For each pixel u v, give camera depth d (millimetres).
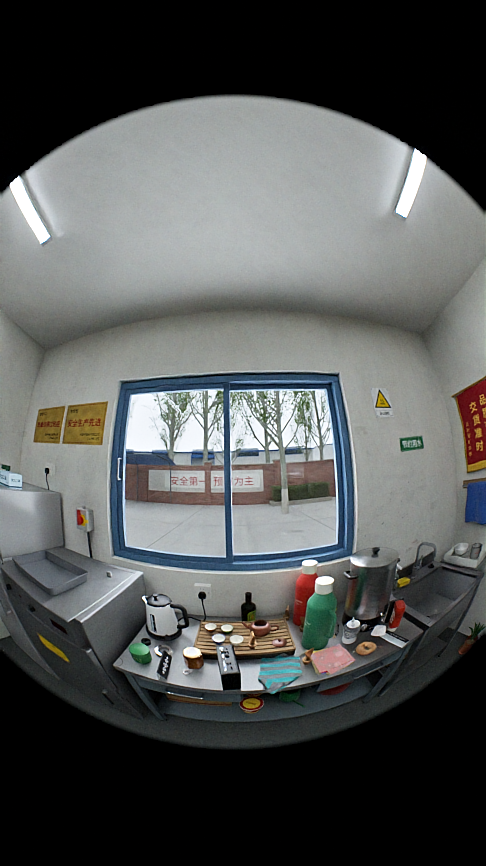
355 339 1185
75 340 1296
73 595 407
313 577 703
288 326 1215
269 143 194
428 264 560
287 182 399
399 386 1083
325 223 586
